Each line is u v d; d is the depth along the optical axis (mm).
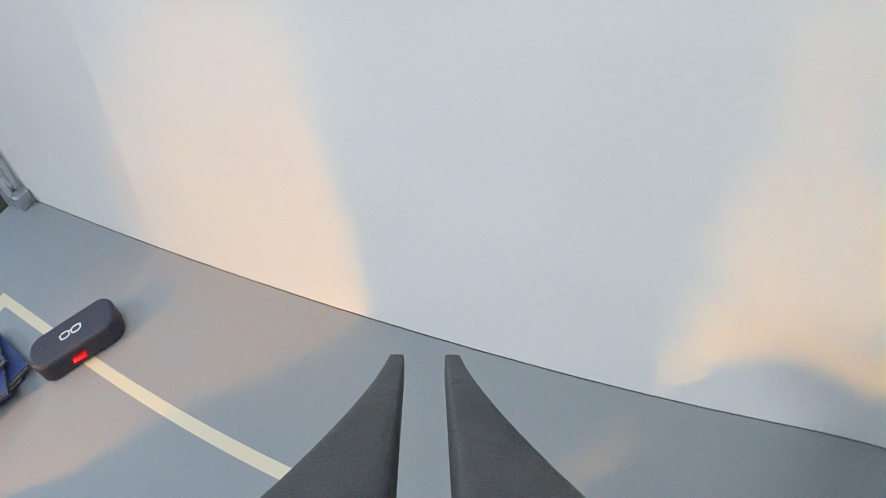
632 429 530
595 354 538
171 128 528
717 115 301
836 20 222
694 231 376
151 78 479
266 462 523
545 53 322
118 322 635
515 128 375
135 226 748
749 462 480
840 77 242
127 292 701
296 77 414
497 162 405
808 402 461
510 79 347
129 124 554
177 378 598
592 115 342
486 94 363
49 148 692
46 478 491
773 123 285
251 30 392
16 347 628
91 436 535
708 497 461
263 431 550
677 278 417
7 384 557
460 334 606
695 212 363
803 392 453
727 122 301
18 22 490
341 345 629
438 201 461
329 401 576
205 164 552
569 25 301
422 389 583
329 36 373
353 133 438
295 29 378
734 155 316
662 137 332
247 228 614
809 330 392
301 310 669
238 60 422
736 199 339
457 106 380
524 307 524
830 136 270
